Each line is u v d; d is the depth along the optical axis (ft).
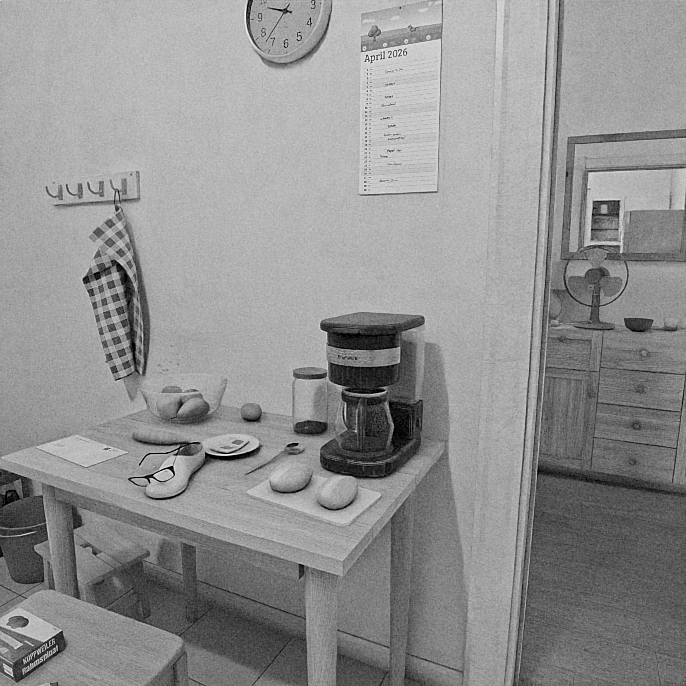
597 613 5.756
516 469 4.126
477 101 3.912
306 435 4.467
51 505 3.957
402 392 4.237
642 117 9.268
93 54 5.566
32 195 6.327
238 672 4.908
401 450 3.800
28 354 6.799
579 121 9.732
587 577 6.436
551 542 7.267
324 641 2.978
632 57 9.195
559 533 7.509
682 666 4.935
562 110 9.832
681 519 7.872
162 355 5.711
